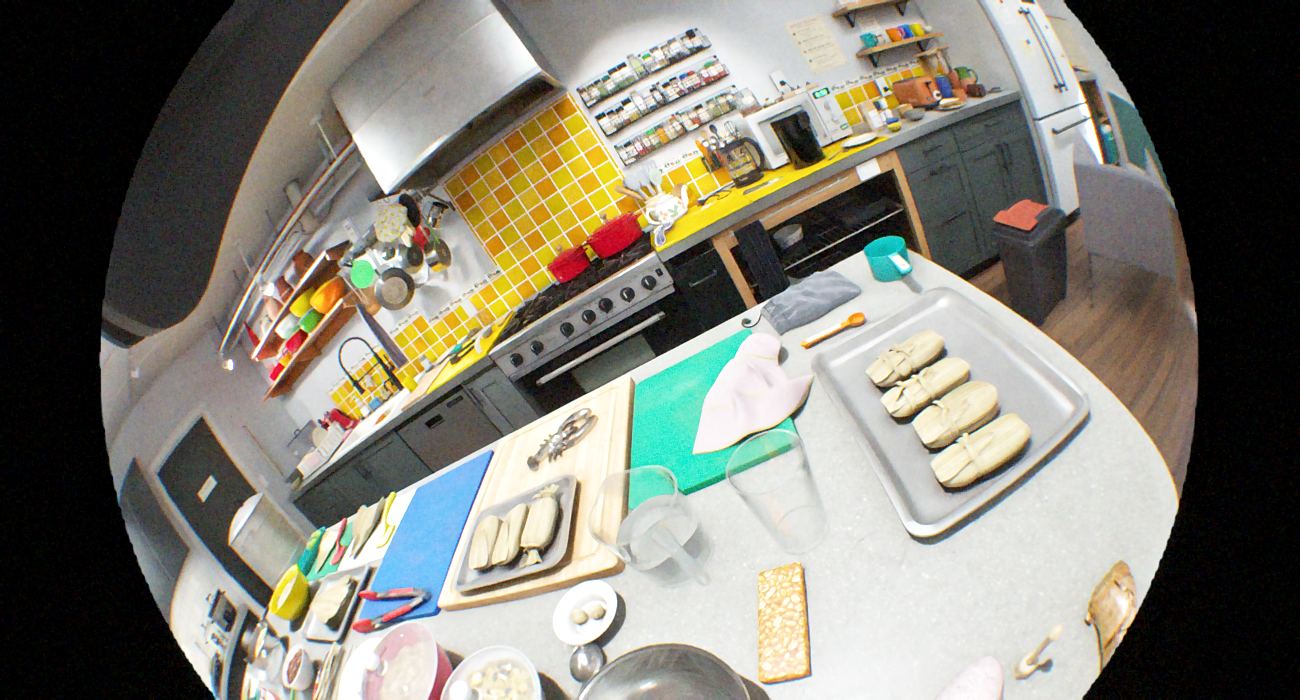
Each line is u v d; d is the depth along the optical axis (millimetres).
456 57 1404
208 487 1802
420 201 2279
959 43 1501
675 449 617
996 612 209
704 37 1882
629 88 2032
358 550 931
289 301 2232
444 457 2318
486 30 1355
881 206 1793
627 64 1964
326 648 602
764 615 335
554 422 884
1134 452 175
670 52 1883
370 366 2788
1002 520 269
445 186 2241
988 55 1325
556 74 1960
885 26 1735
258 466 2451
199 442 1869
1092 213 895
